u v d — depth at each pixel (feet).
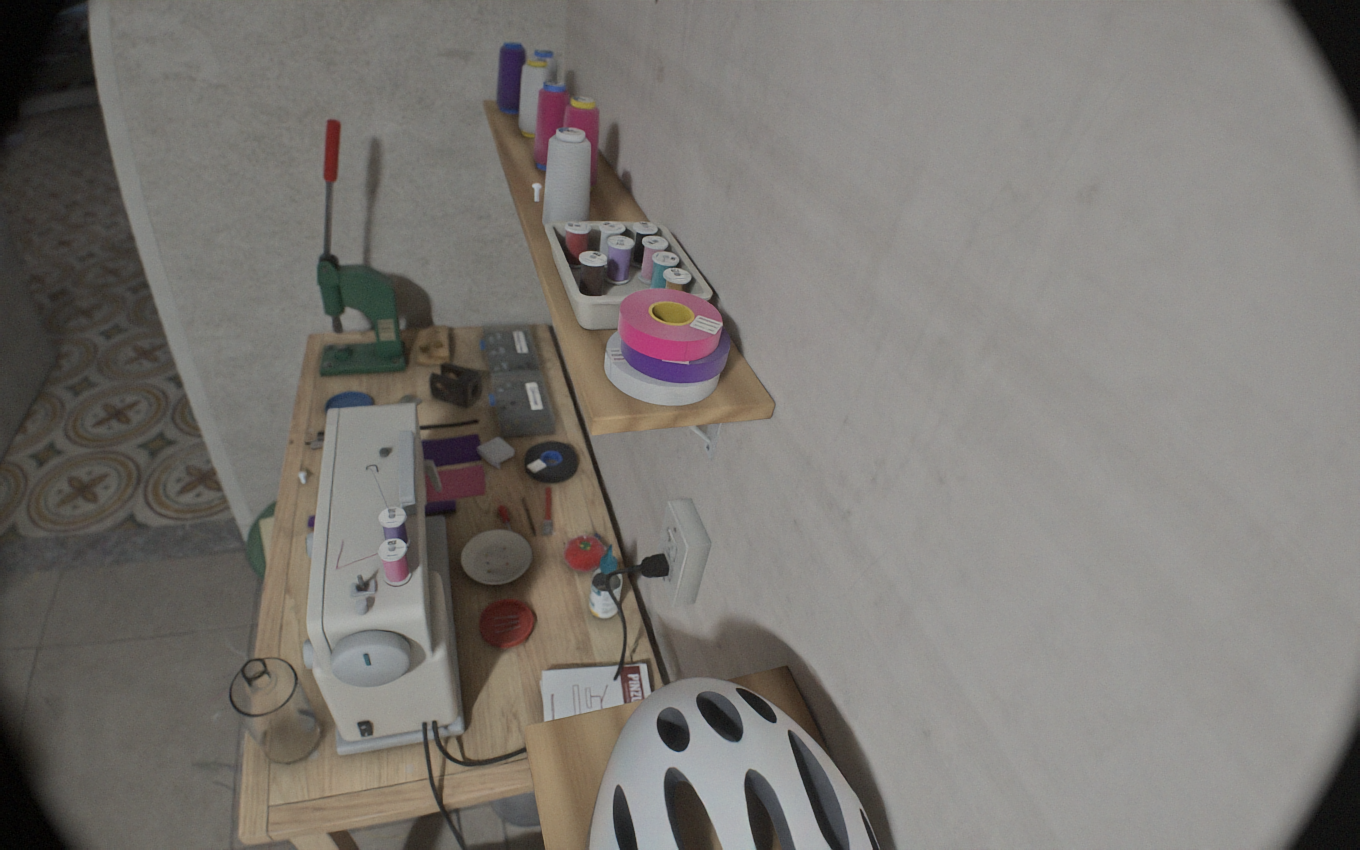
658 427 1.776
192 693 4.854
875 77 1.334
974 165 1.112
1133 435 0.882
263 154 3.979
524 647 3.065
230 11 3.398
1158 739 0.857
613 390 1.794
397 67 3.932
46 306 8.477
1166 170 0.791
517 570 3.384
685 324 1.747
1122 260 0.871
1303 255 0.642
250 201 4.133
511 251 5.001
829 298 1.584
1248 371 0.721
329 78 3.836
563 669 2.912
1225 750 0.758
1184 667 0.820
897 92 1.276
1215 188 0.732
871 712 1.560
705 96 2.159
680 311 1.834
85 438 6.706
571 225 2.238
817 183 1.586
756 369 1.988
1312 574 0.657
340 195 4.320
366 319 4.968
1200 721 0.796
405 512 2.378
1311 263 0.634
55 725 4.326
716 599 2.475
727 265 2.119
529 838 4.536
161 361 7.954
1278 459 0.694
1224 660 0.765
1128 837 0.899
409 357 4.706
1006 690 1.143
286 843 4.177
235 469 5.420
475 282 5.070
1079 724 0.992
